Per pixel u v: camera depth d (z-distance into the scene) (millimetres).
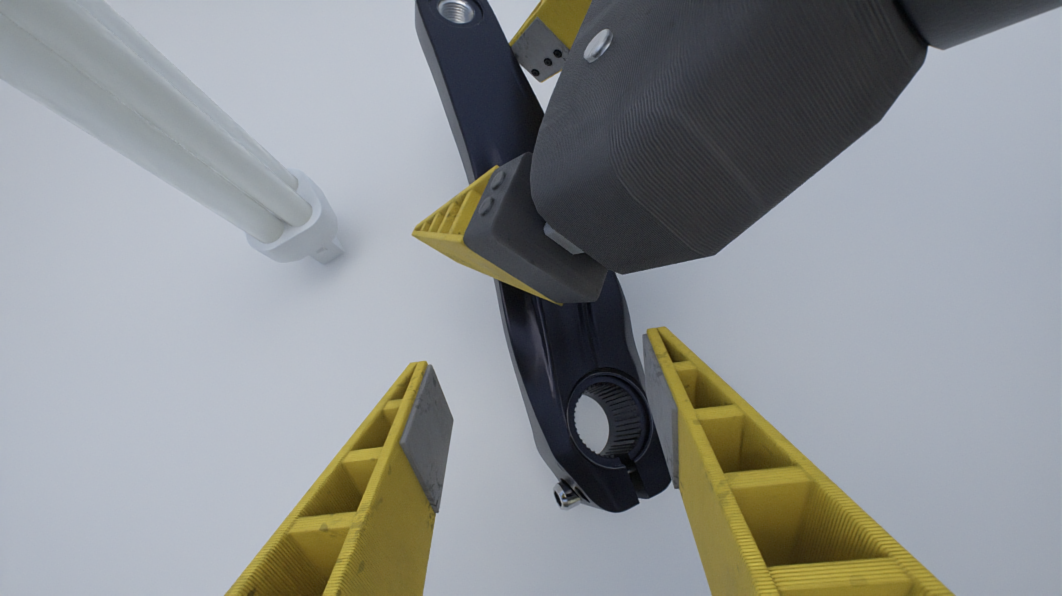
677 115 59
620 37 68
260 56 274
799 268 199
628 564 169
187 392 208
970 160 208
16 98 282
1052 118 211
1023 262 191
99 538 190
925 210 202
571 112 71
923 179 207
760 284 199
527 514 178
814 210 208
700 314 197
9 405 214
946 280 192
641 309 200
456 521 179
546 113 79
